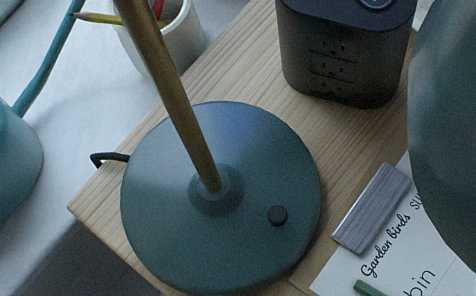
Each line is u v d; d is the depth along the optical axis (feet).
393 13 1.500
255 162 1.789
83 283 2.747
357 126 1.878
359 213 1.763
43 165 2.117
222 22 2.218
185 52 2.035
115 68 2.200
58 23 2.273
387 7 1.513
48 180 2.100
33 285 2.381
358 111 1.891
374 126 1.874
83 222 1.864
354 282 1.728
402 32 1.527
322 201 1.822
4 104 1.908
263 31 1.992
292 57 1.744
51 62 2.052
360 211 1.764
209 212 1.739
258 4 2.022
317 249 1.770
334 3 1.520
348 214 1.765
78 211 1.870
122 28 1.907
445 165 0.627
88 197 1.880
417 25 1.842
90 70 2.205
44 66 2.057
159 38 1.031
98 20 1.793
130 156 1.864
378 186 1.781
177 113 1.257
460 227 0.651
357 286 1.702
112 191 1.880
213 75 1.962
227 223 1.741
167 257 1.743
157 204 1.781
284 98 1.922
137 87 2.172
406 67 1.920
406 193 1.788
